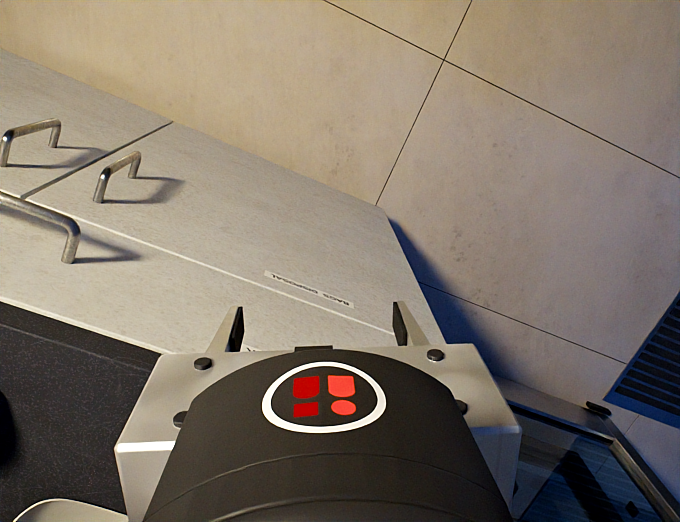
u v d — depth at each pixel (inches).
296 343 19.16
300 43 45.01
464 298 55.08
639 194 52.26
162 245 21.67
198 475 3.37
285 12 44.06
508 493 6.45
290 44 44.99
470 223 52.09
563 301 56.07
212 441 3.66
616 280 55.60
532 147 49.76
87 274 17.39
